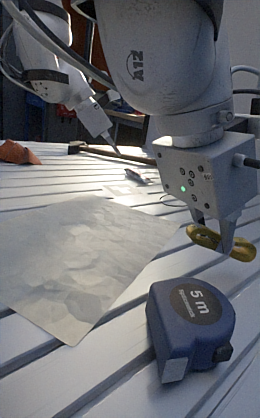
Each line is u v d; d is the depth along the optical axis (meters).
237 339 0.225
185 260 0.335
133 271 0.290
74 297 0.235
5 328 0.192
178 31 0.127
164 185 0.290
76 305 0.226
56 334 0.195
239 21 0.816
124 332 0.210
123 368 0.181
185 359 0.165
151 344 0.204
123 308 0.241
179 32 0.127
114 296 0.246
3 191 0.433
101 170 0.689
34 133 3.456
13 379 0.160
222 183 0.210
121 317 0.224
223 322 0.194
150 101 0.155
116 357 0.187
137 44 0.135
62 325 0.204
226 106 0.201
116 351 0.192
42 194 0.457
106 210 0.440
